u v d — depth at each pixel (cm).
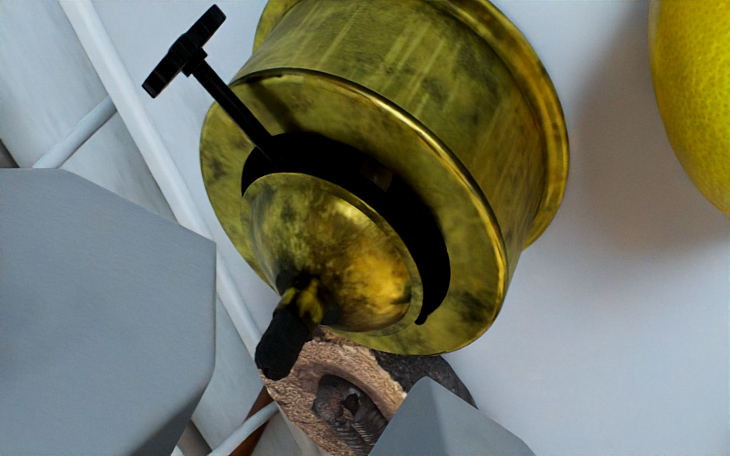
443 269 21.0
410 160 14.0
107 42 22.2
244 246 19.1
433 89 14.1
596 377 22.4
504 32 15.4
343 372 25.4
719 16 9.0
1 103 29.1
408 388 24.0
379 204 14.9
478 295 15.9
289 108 14.6
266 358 14.3
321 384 26.2
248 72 14.9
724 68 9.1
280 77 14.2
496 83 15.2
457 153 13.8
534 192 16.5
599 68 15.3
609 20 14.5
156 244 5.3
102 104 27.5
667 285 18.5
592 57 15.2
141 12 20.8
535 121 16.2
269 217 15.4
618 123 16.0
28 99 30.2
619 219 17.7
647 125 15.7
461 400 6.4
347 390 25.6
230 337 44.2
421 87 14.0
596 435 24.5
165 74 13.4
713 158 10.2
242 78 14.9
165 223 5.8
